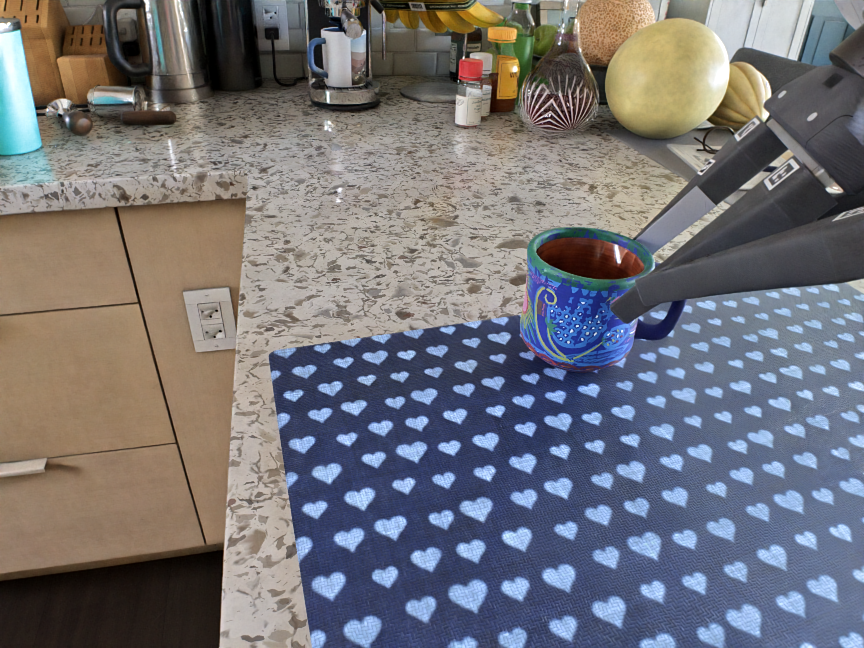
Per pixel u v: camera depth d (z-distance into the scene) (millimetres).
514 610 289
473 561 312
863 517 340
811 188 296
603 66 1095
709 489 358
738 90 1017
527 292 441
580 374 451
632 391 436
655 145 981
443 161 873
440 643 274
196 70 1131
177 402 1024
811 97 336
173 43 1083
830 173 297
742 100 1016
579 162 891
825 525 335
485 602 293
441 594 296
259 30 1275
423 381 439
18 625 1167
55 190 769
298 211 701
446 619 284
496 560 313
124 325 925
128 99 997
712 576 307
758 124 401
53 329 901
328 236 645
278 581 300
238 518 332
